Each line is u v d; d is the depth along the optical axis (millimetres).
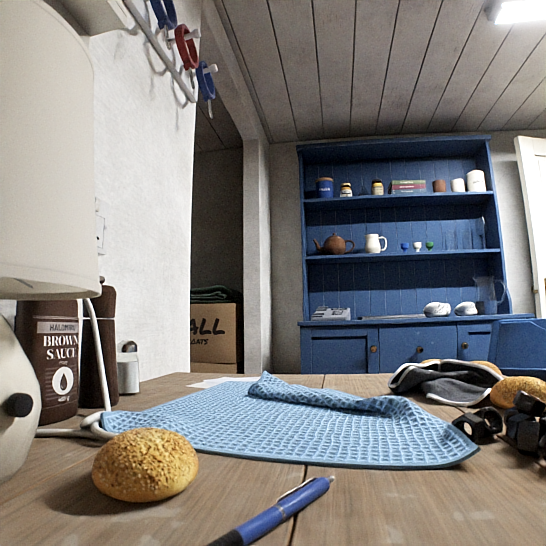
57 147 210
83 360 438
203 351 1933
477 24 1266
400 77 1627
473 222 2023
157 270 776
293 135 2235
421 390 493
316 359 1727
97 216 513
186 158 949
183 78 880
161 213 800
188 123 963
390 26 1307
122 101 633
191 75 766
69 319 383
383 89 1737
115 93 609
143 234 718
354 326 1702
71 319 387
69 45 228
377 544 150
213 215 2375
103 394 401
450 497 188
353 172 2203
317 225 2210
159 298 780
